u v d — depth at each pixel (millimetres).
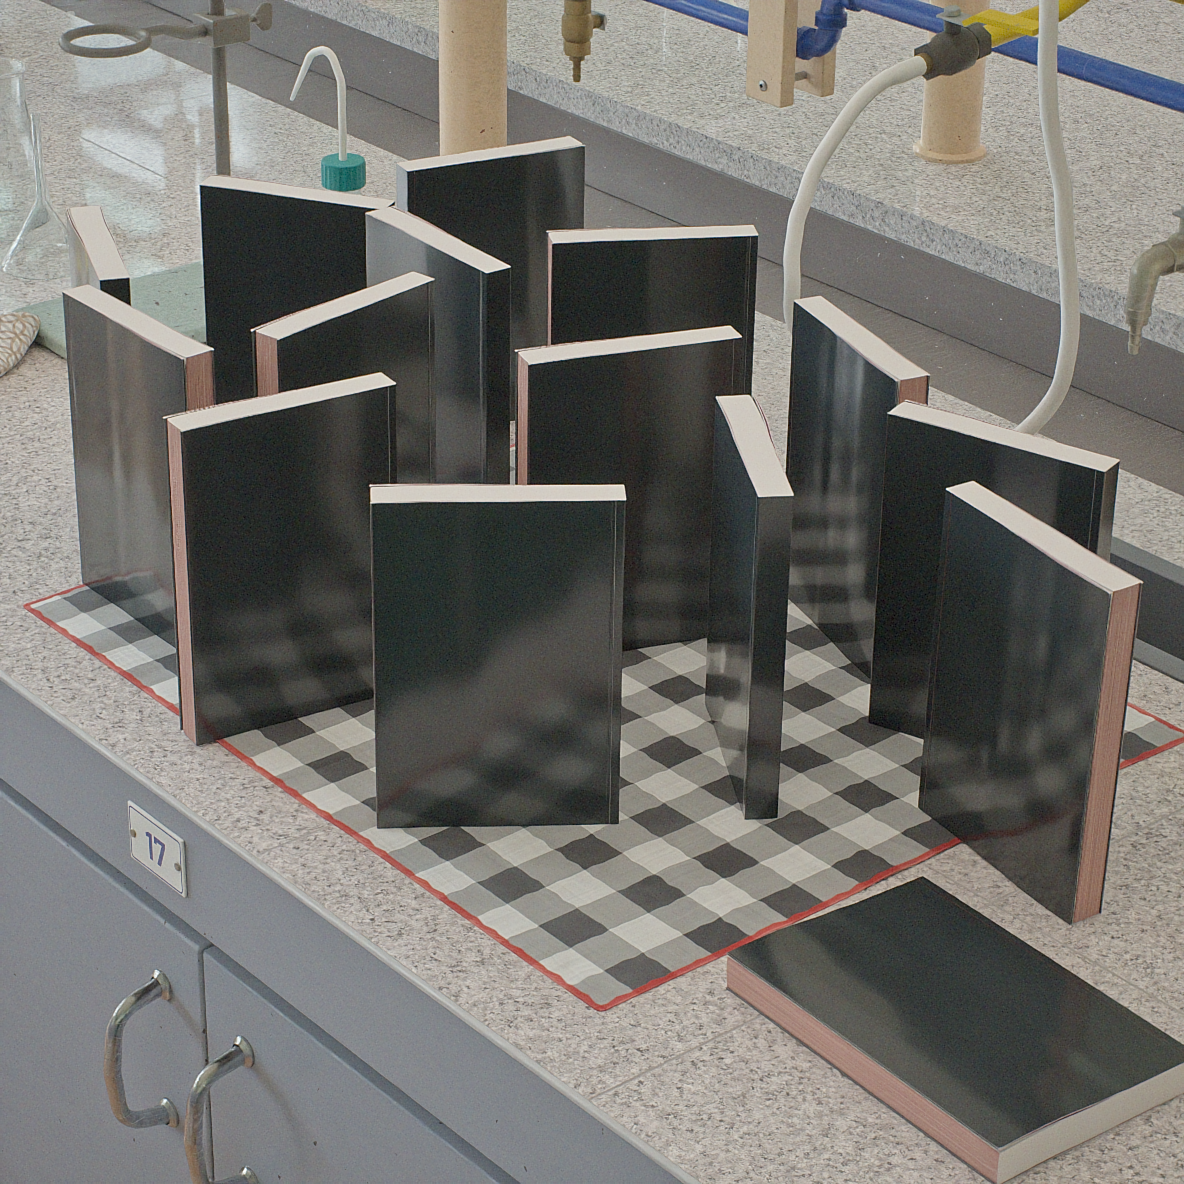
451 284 2042
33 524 2144
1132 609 1625
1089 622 1627
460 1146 1723
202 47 3493
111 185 2775
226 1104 1927
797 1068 1582
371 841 1772
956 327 2735
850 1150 1521
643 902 1719
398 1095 1764
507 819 1786
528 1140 1605
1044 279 2635
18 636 1995
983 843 1761
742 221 2921
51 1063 2121
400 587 1713
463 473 2093
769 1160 1513
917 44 3201
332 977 1720
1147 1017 1628
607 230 2079
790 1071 1580
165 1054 1975
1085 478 1749
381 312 1964
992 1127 1500
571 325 2085
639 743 1877
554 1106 1575
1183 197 2788
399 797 1775
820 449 1969
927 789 1798
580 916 1705
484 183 2220
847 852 1767
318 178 2800
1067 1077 1541
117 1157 2080
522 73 3121
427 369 2016
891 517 1836
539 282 2274
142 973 1968
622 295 2081
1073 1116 1514
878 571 1856
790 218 2165
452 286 2041
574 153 2243
